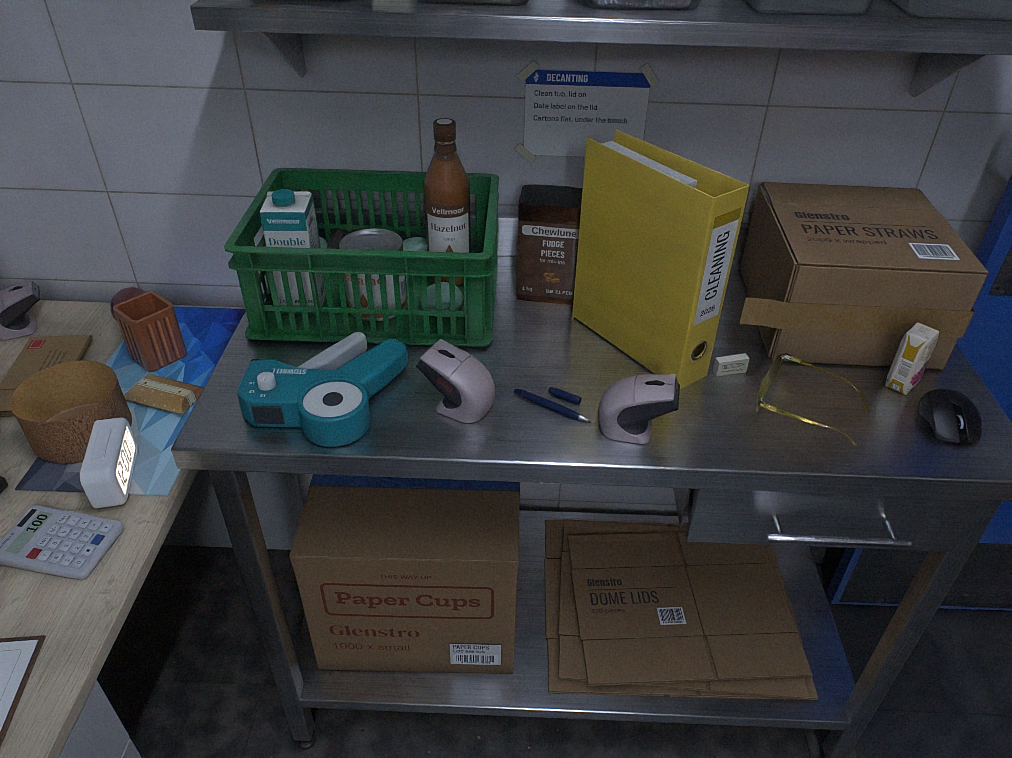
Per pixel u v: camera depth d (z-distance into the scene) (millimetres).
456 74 1317
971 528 1155
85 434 1217
